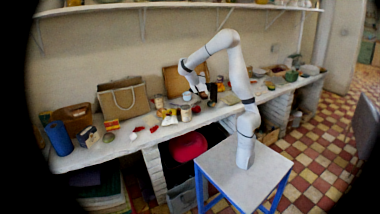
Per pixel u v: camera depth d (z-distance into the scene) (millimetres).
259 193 709
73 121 932
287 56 2431
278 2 1579
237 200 684
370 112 1284
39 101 1029
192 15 1470
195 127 1157
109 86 1238
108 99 1079
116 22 1176
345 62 2823
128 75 1341
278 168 834
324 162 1617
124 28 1218
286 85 1717
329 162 1606
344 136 1955
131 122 1175
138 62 1352
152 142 1010
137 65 1355
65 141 829
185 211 1223
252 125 733
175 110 1204
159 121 1186
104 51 1192
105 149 916
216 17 1603
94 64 1181
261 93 1549
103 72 1232
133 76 1323
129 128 1109
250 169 840
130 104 1175
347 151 1709
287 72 1844
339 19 2761
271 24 2039
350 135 1956
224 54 1796
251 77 1965
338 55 2915
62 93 1112
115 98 1106
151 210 1232
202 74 1050
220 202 1309
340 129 2095
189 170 1264
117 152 907
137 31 1275
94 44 1142
